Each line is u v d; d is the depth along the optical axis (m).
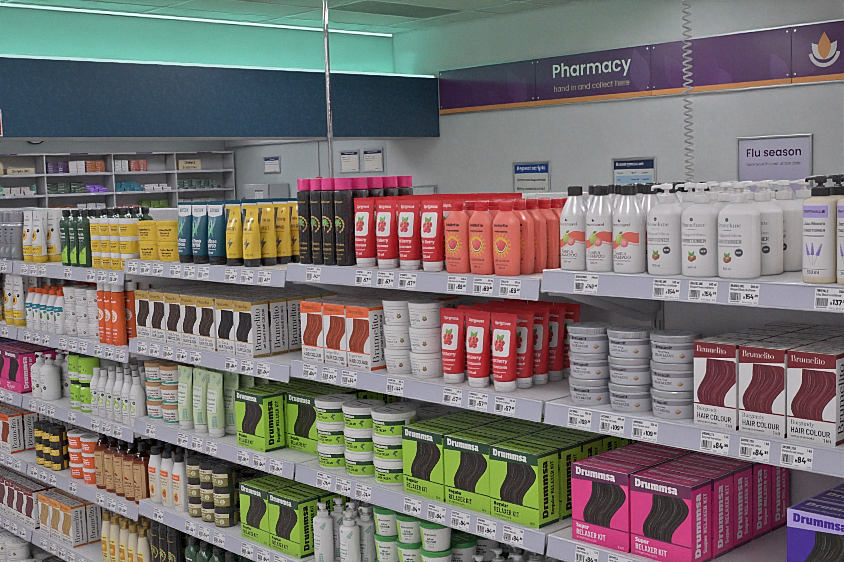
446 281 2.516
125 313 3.773
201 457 3.494
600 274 2.197
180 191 13.106
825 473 1.873
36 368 4.277
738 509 2.234
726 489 2.197
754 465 2.269
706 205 2.057
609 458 2.346
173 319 3.464
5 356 4.466
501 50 10.292
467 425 2.692
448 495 2.609
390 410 2.801
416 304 2.632
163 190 12.950
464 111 10.686
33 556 4.571
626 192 2.178
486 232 2.448
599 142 9.564
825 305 1.849
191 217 3.378
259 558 3.183
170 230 3.463
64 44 8.945
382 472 2.785
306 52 10.620
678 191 2.419
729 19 8.540
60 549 4.198
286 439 3.209
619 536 2.246
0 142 11.832
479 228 2.456
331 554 3.022
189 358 3.366
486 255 2.453
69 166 12.170
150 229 3.549
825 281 1.880
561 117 9.845
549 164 9.982
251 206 3.136
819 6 7.997
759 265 2.008
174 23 9.626
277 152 13.000
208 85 9.147
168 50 9.600
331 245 2.855
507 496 2.465
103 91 8.508
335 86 10.063
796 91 8.191
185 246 3.388
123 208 3.970
